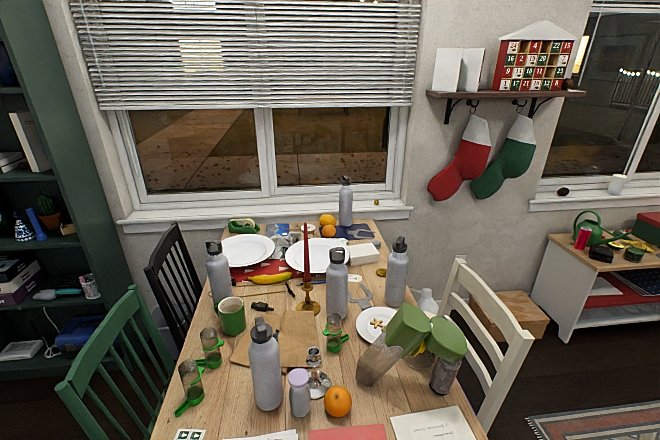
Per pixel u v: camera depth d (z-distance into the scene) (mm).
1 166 1354
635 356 1943
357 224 1795
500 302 1044
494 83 1578
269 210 1834
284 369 950
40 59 1262
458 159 1775
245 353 1003
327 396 830
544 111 1759
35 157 1352
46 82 1287
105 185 1643
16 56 1151
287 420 833
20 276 1609
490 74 1640
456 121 1723
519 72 1530
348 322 1139
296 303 1225
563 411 1641
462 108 1697
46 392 1722
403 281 1157
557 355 1947
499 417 1612
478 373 1130
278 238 1571
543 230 2106
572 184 2126
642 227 2035
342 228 1752
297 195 1935
